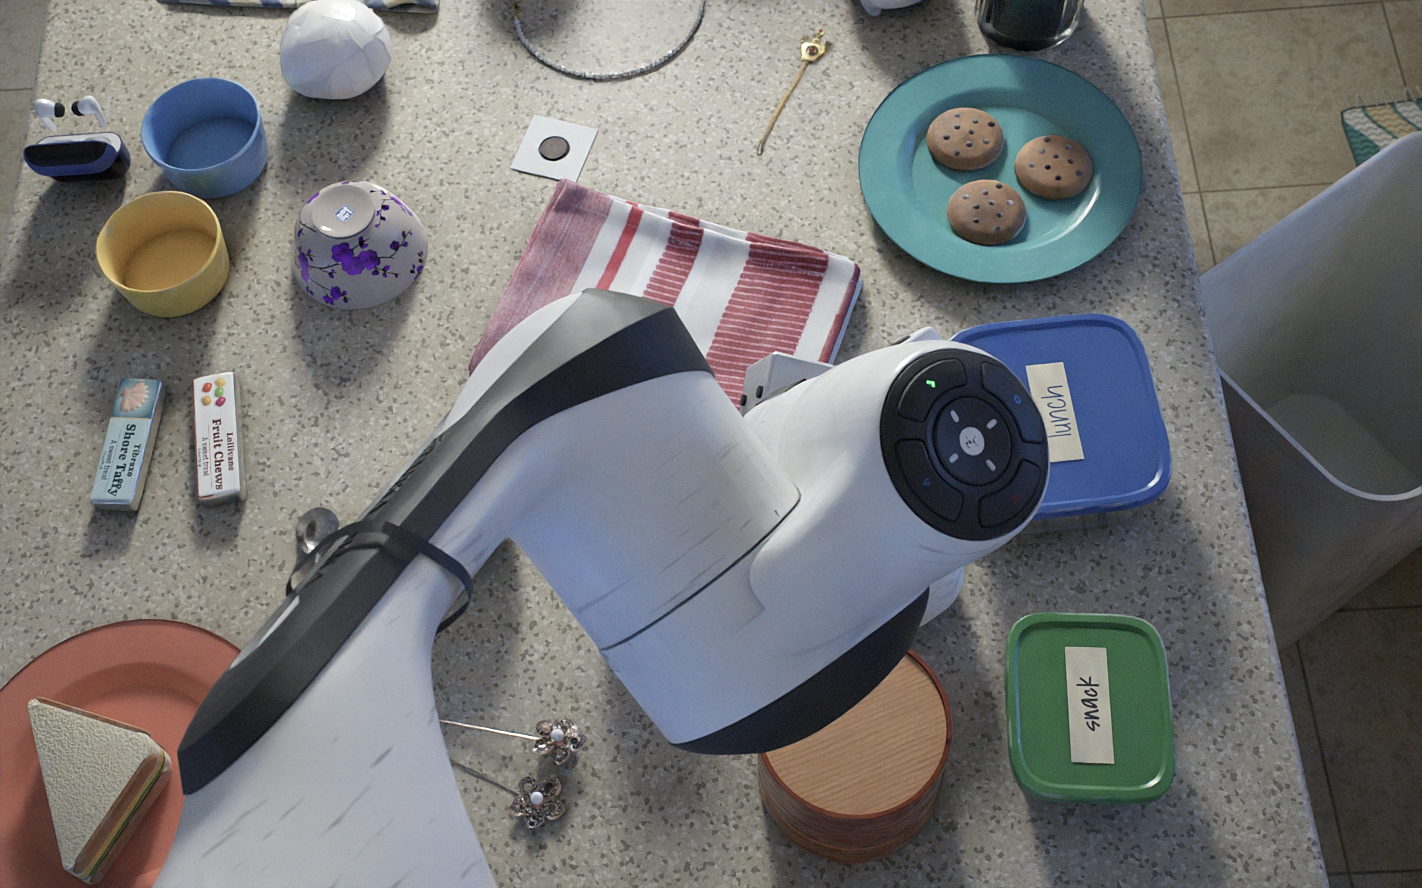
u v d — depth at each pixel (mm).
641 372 594
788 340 1151
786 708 600
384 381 1166
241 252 1221
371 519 534
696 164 1239
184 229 1227
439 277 1203
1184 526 1089
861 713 944
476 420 565
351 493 1127
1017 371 1089
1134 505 1045
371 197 1176
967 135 1220
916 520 580
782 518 609
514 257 1208
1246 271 1711
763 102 1262
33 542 1121
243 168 1225
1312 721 1962
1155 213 1201
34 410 1167
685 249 1190
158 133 1245
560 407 579
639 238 1198
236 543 1114
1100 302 1169
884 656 623
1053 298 1172
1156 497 1046
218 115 1272
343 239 1165
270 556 1108
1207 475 1105
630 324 598
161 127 1247
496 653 1070
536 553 615
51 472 1144
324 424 1152
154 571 1107
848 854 980
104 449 1133
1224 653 1048
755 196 1223
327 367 1173
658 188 1231
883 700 947
